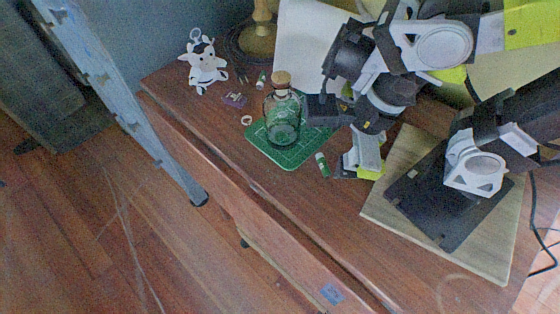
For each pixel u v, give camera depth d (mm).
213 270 1166
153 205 1324
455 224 457
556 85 309
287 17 561
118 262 1190
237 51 725
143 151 1488
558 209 489
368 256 453
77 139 1475
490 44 269
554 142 599
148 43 712
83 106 1418
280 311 1083
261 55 708
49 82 1245
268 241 644
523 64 554
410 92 334
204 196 1301
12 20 1048
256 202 530
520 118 326
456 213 456
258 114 615
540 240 446
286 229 502
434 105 620
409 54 294
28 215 1308
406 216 472
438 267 442
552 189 509
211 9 785
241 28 772
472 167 380
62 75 1271
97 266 1183
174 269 1171
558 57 511
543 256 1173
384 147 564
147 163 1448
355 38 332
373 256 453
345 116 401
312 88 625
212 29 824
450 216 464
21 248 1228
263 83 652
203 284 1138
